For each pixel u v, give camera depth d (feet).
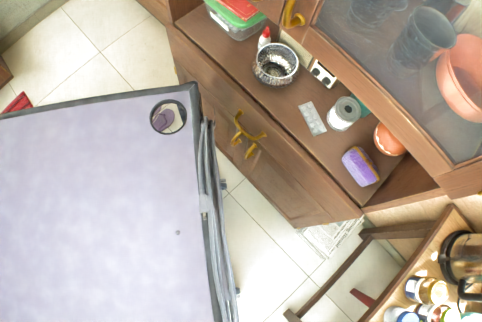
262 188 4.567
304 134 2.593
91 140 1.661
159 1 5.180
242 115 2.983
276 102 2.651
